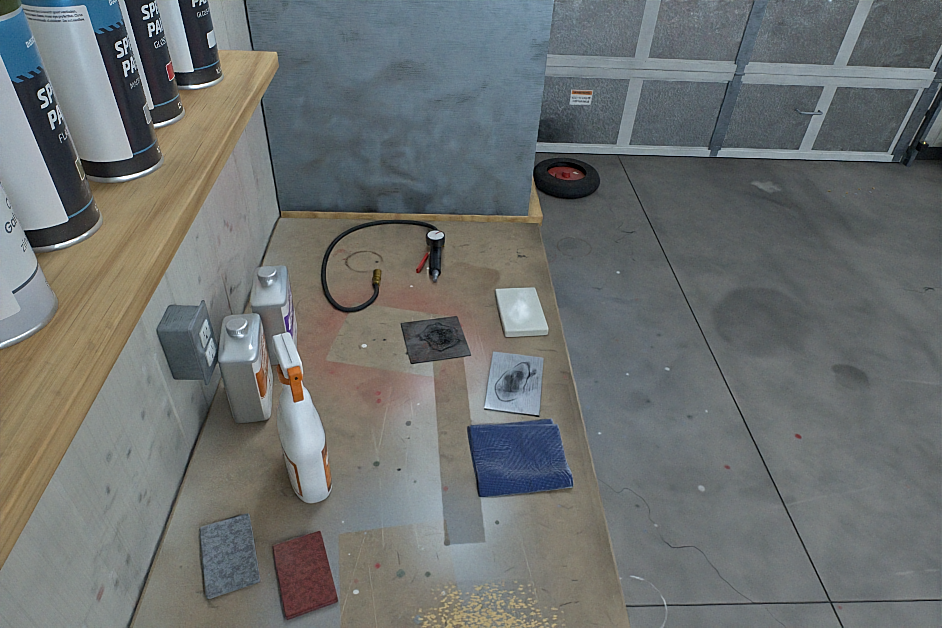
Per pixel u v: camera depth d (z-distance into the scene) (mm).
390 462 1043
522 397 1162
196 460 1027
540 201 3518
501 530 959
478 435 1086
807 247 3293
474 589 886
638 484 2113
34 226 425
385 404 1139
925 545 1992
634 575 1867
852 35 3605
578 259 3104
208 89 672
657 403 2398
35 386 345
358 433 1086
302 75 1404
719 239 3310
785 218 3511
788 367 2587
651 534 1973
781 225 3451
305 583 869
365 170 1557
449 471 1036
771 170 3958
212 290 1141
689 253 3194
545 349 1271
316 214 1630
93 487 745
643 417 2341
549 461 1051
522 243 1561
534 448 1072
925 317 2889
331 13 1325
